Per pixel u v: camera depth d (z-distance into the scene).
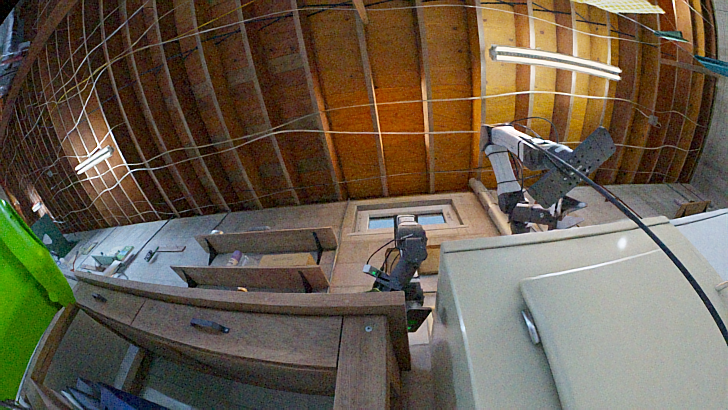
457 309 0.333
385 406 0.307
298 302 0.477
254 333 0.450
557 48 1.309
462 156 2.106
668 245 0.319
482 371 0.239
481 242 0.436
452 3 1.192
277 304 0.475
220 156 2.101
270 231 1.518
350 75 1.642
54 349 0.292
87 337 0.624
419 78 1.650
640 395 0.114
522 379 0.216
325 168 2.218
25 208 2.290
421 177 2.270
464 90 1.694
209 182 2.305
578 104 1.637
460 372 0.296
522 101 1.603
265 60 1.510
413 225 0.710
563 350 0.209
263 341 0.433
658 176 1.886
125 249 1.725
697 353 0.104
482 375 0.234
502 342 0.268
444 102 1.777
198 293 0.509
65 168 1.753
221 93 1.557
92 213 2.360
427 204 2.058
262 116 1.853
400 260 0.637
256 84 1.463
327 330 0.454
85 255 1.896
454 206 1.941
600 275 0.286
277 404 0.751
